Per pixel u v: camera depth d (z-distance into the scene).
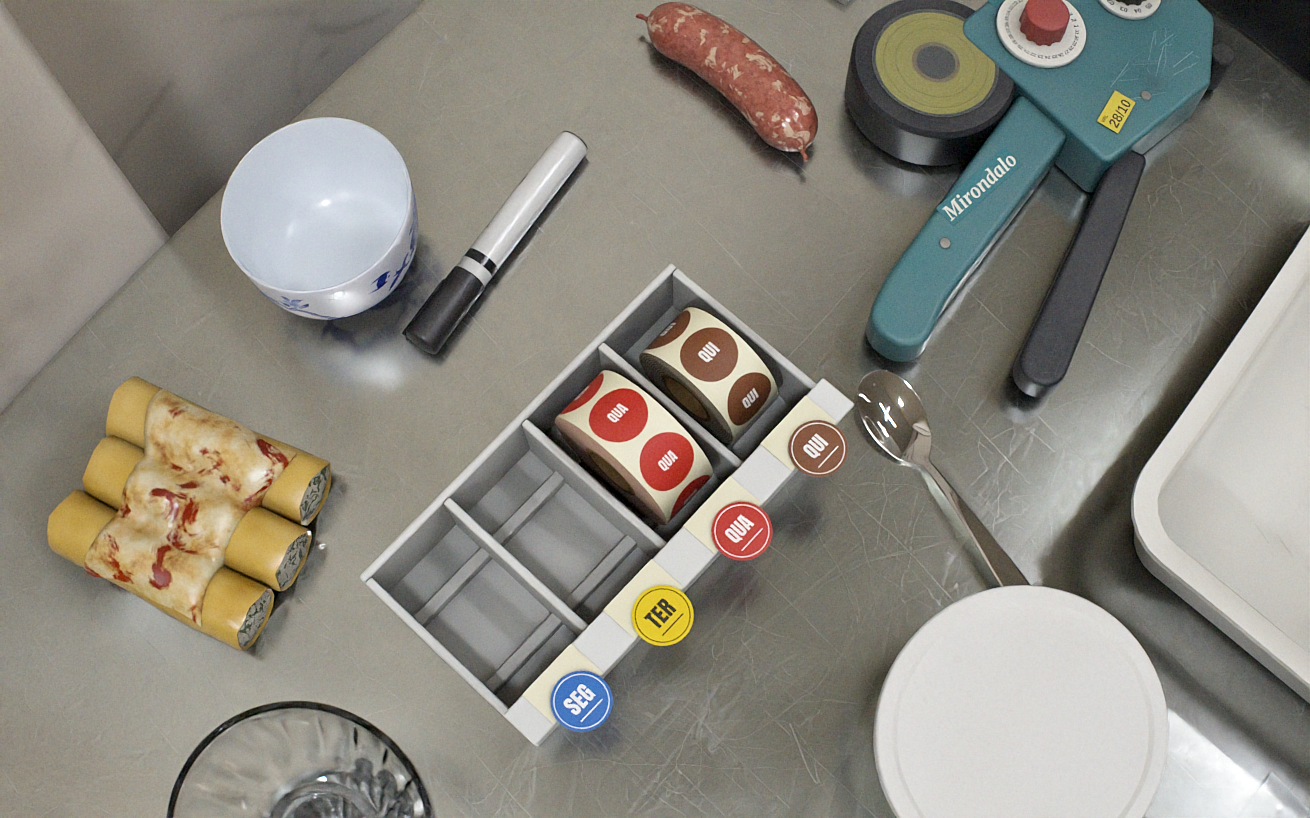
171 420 0.641
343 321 0.693
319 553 0.656
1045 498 0.663
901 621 0.645
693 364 0.618
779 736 0.628
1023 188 0.680
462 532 0.653
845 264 0.701
